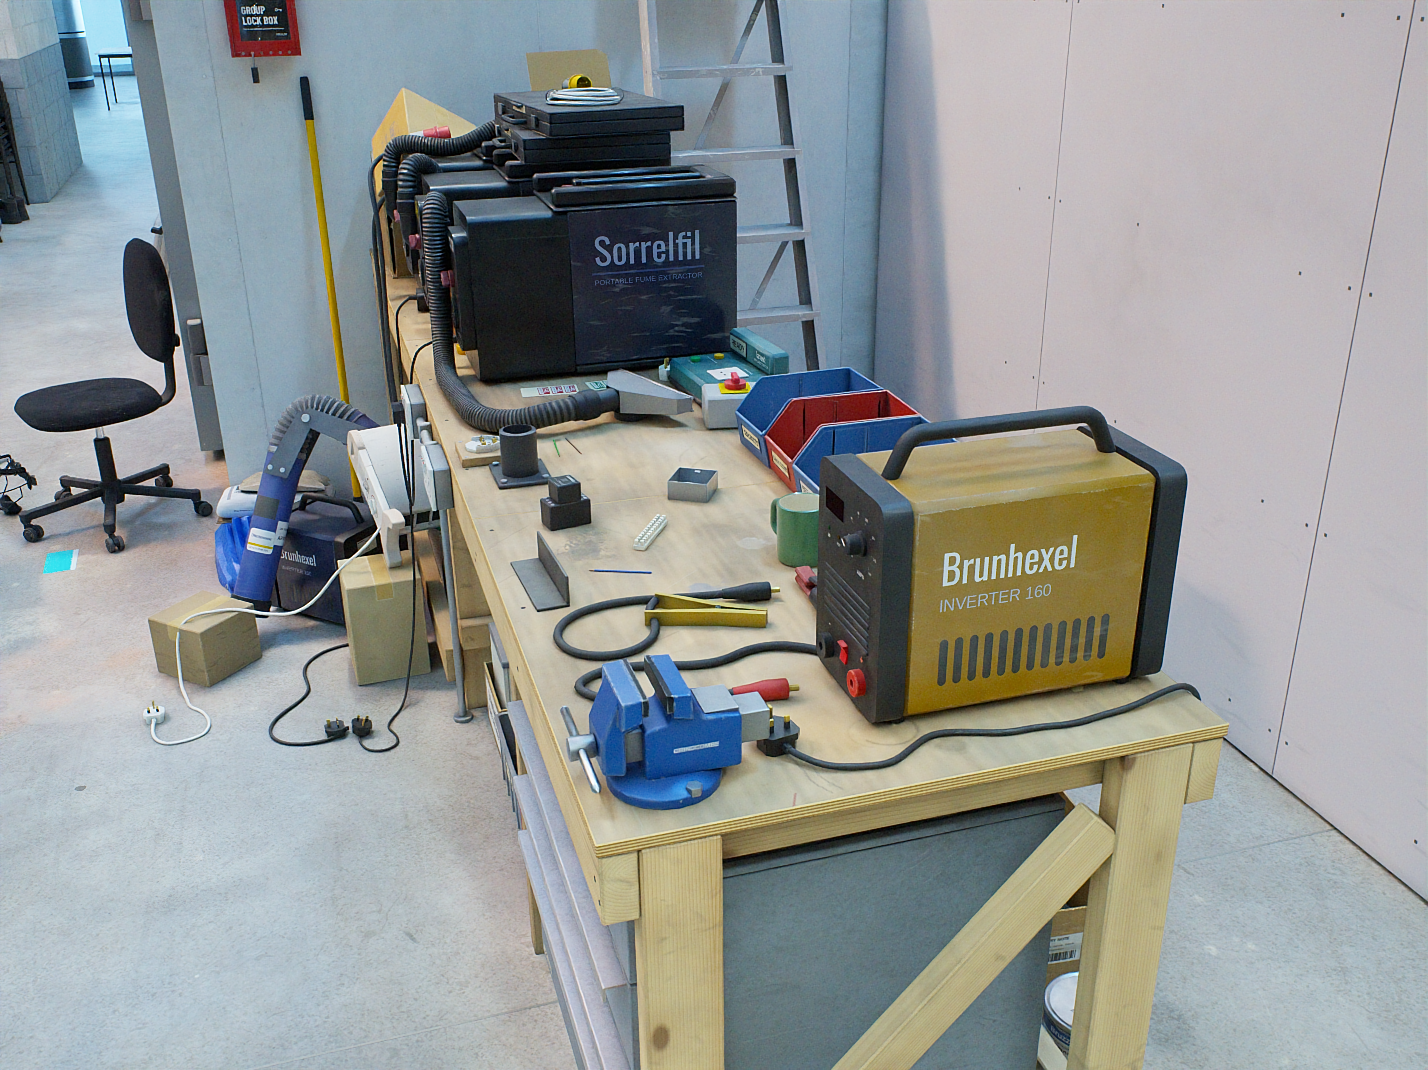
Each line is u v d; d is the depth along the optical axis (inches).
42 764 131.39
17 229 394.83
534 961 104.84
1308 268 113.17
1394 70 101.81
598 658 71.55
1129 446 66.87
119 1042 97.49
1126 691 68.12
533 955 105.47
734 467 98.46
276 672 147.80
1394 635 109.17
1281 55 113.01
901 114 183.56
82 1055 96.38
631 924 64.74
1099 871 67.80
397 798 125.38
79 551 178.74
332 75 166.63
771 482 95.68
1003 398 166.40
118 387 183.13
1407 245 102.76
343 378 175.10
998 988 73.78
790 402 96.41
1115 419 143.54
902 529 60.43
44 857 117.74
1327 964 103.51
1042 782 65.43
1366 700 113.14
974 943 66.19
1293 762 123.07
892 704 64.05
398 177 132.49
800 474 89.69
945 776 61.29
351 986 102.53
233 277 172.13
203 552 177.97
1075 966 98.07
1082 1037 71.71
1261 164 117.01
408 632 144.49
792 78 167.45
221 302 172.85
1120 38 134.10
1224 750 131.26
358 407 183.35
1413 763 108.97
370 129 170.31
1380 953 104.57
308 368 179.38
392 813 123.19
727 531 87.57
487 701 136.80
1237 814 121.55
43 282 329.10
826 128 187.82
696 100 181.02
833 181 191.08
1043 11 146.76
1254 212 118.65
